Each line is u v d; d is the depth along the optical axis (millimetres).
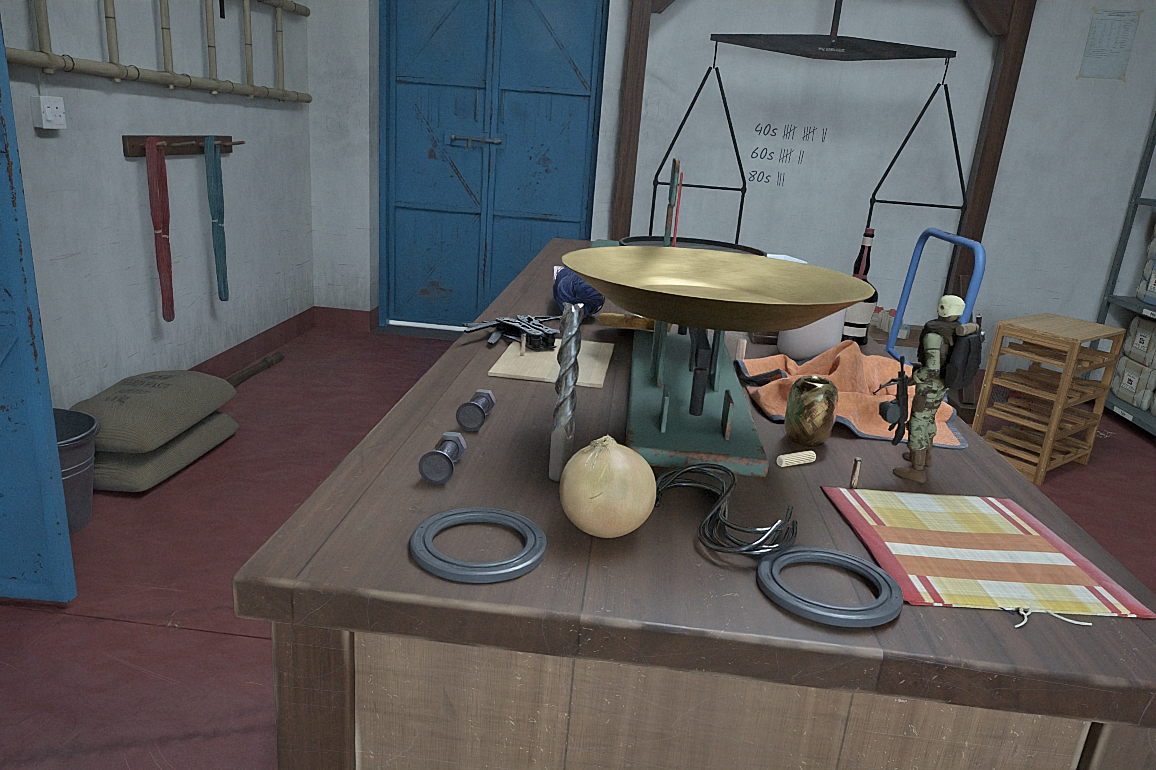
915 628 463
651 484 522
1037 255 3980
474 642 460
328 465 2715
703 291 731
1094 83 3730
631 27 3670
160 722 1540
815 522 585
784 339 1023
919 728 478
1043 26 3679
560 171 4293
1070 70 3723
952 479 683
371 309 4413
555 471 616
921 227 3991
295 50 3875
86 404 2433
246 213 3552
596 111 4116
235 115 3376
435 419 727
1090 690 432
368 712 513
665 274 759
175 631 1807
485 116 4217
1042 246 3966
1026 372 3267
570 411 603
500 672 494
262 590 462
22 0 2193
